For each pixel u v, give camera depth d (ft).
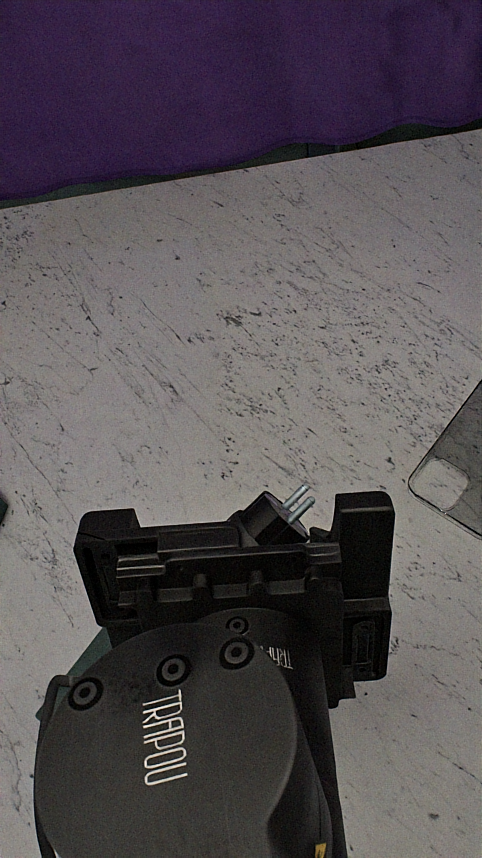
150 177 3.331
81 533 0.832
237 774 0.453
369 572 0.905
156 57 2.182
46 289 2.368
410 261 2.241
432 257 2.238
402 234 2.301
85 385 2.150
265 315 2.202
